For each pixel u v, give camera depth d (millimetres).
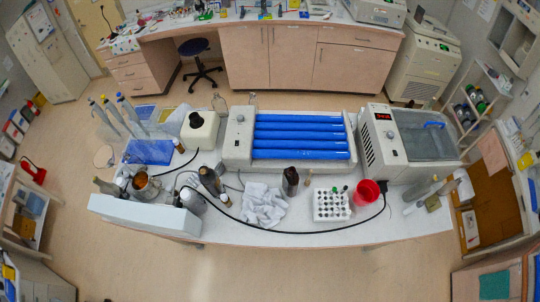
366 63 1695
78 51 2131
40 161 1797
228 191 704
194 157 756
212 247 1361
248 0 1698
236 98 2136
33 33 1219
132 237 1375
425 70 1550
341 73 1827
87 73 2527
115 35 1553
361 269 1225
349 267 1243
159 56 1966
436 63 1455
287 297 1159
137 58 1697
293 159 707
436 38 1339
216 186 610
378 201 659
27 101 2055
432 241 1255
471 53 1378
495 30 847
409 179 633
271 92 2165
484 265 764
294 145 695
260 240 612
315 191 646
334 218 596
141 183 684
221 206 676
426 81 1655
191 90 2187
